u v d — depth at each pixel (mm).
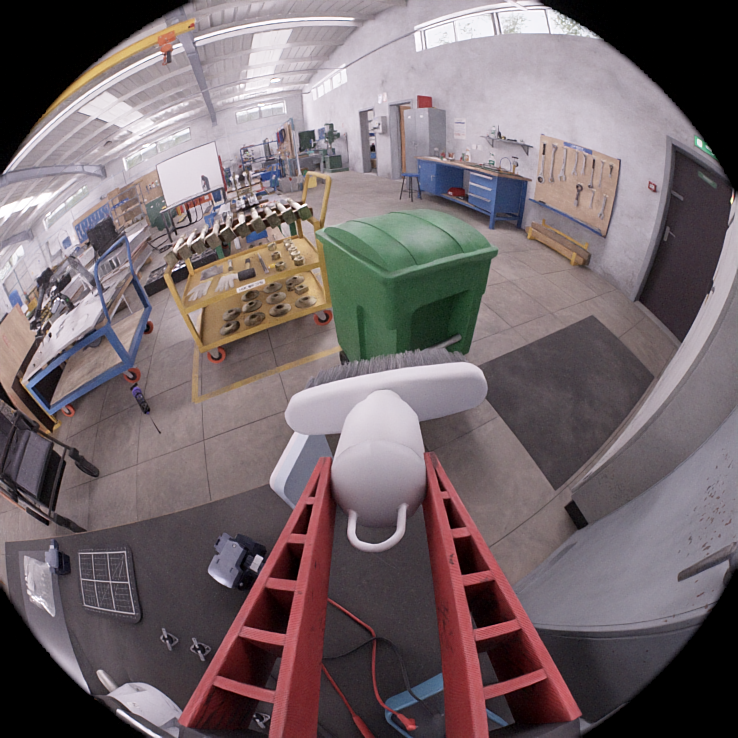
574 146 1690
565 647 214
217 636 196
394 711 113
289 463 205
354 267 883
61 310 2335
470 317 1052
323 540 67
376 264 770
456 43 1705
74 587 172
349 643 204
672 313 1611
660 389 727
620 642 106
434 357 165
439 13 1222
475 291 961
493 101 2215
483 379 131
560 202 2383
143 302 1864
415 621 218
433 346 1111
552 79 1188
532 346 1603
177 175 3660
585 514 806
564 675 192
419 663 181
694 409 329
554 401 1316
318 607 52
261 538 290
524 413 1289
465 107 2709
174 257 1120
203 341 1579
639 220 1495
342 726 120
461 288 910
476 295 979
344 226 886
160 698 88
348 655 194
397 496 73
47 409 1181
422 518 300
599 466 745
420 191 4091
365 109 4963
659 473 458
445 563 52
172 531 285
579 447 1118
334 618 226
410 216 930
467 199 3494
